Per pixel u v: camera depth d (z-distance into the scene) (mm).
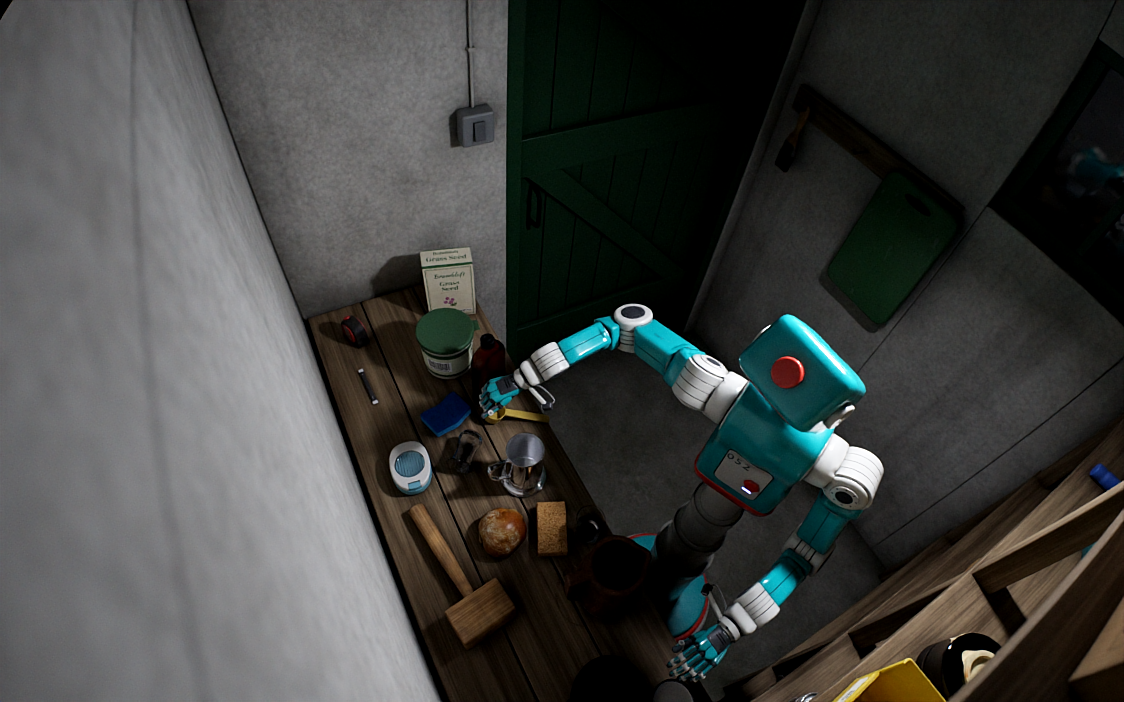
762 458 950
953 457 1676
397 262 1521
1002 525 1307
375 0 1010
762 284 2192
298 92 1067
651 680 1059
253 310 521
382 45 1081
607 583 1152
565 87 1460
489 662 1052
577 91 1487
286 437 440
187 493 174
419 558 1155
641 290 2334
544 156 1570
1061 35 1042
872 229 1593
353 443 1292
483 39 1175
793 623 1945
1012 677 368
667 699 968
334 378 1390
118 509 122
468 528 1203
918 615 768
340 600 390
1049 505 892
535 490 1255
